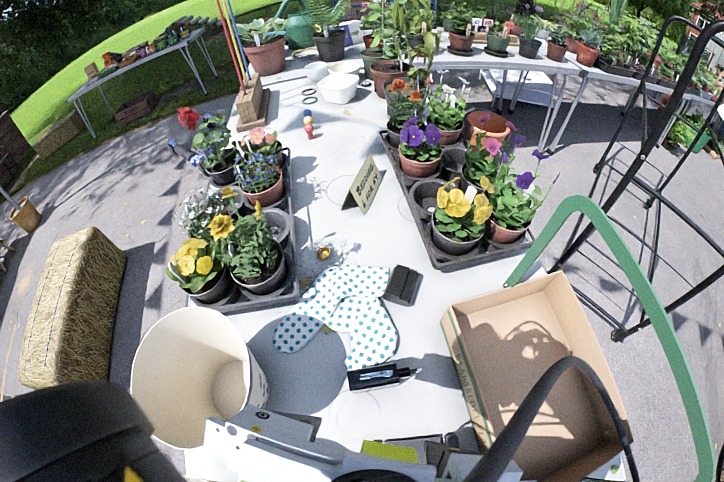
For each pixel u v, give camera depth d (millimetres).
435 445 170
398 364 401
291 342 425
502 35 1136
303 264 515
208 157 525
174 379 318
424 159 533
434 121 602
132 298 1250
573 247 915
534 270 477
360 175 557
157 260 1394
